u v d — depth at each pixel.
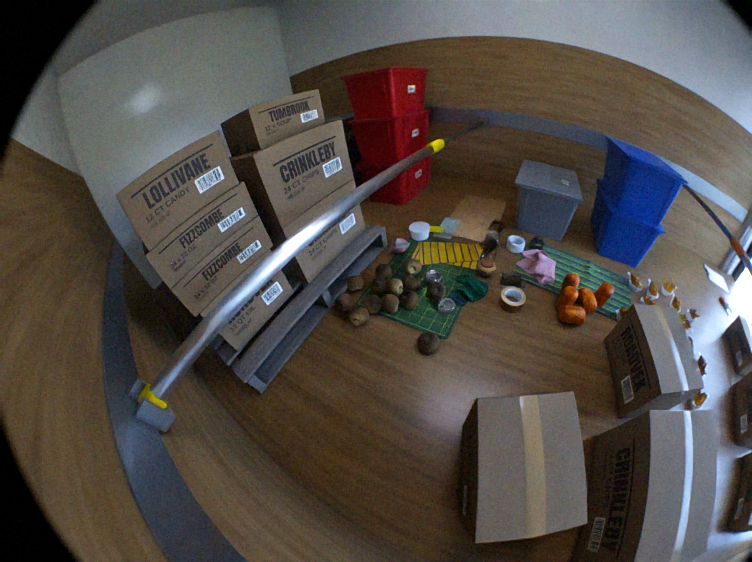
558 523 0.271
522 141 1.518
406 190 1.654
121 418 0.160
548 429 0.416
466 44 1.126
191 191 0.484
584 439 0.596
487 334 0.938
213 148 0.488
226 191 0.590
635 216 0.925
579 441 0.381
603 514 0.336
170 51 0.615
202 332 0.349
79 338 0.154
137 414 0.203
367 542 0.400
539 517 0.291
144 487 0.104
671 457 0.268
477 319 0.992
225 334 0.740
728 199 0.671
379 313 1.055
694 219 1.010
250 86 1.516
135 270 1.099
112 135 0.599
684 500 0.168
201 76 1.035
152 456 0.168
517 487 0.346
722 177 0.634
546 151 1.476
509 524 0.295
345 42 1.383
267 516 0.283
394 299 1.003
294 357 0.932
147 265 1.304
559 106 1.181
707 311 0.786
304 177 0.824
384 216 1.630
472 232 1.410
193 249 0.555
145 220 0.382
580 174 1.448
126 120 0.652
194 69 0.932
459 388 0.800
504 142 1.595
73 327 0.146
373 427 0.728
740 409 0.318
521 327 0.941
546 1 0.618
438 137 1.818
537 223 1.300
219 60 1.075
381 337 0.974
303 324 1.029
